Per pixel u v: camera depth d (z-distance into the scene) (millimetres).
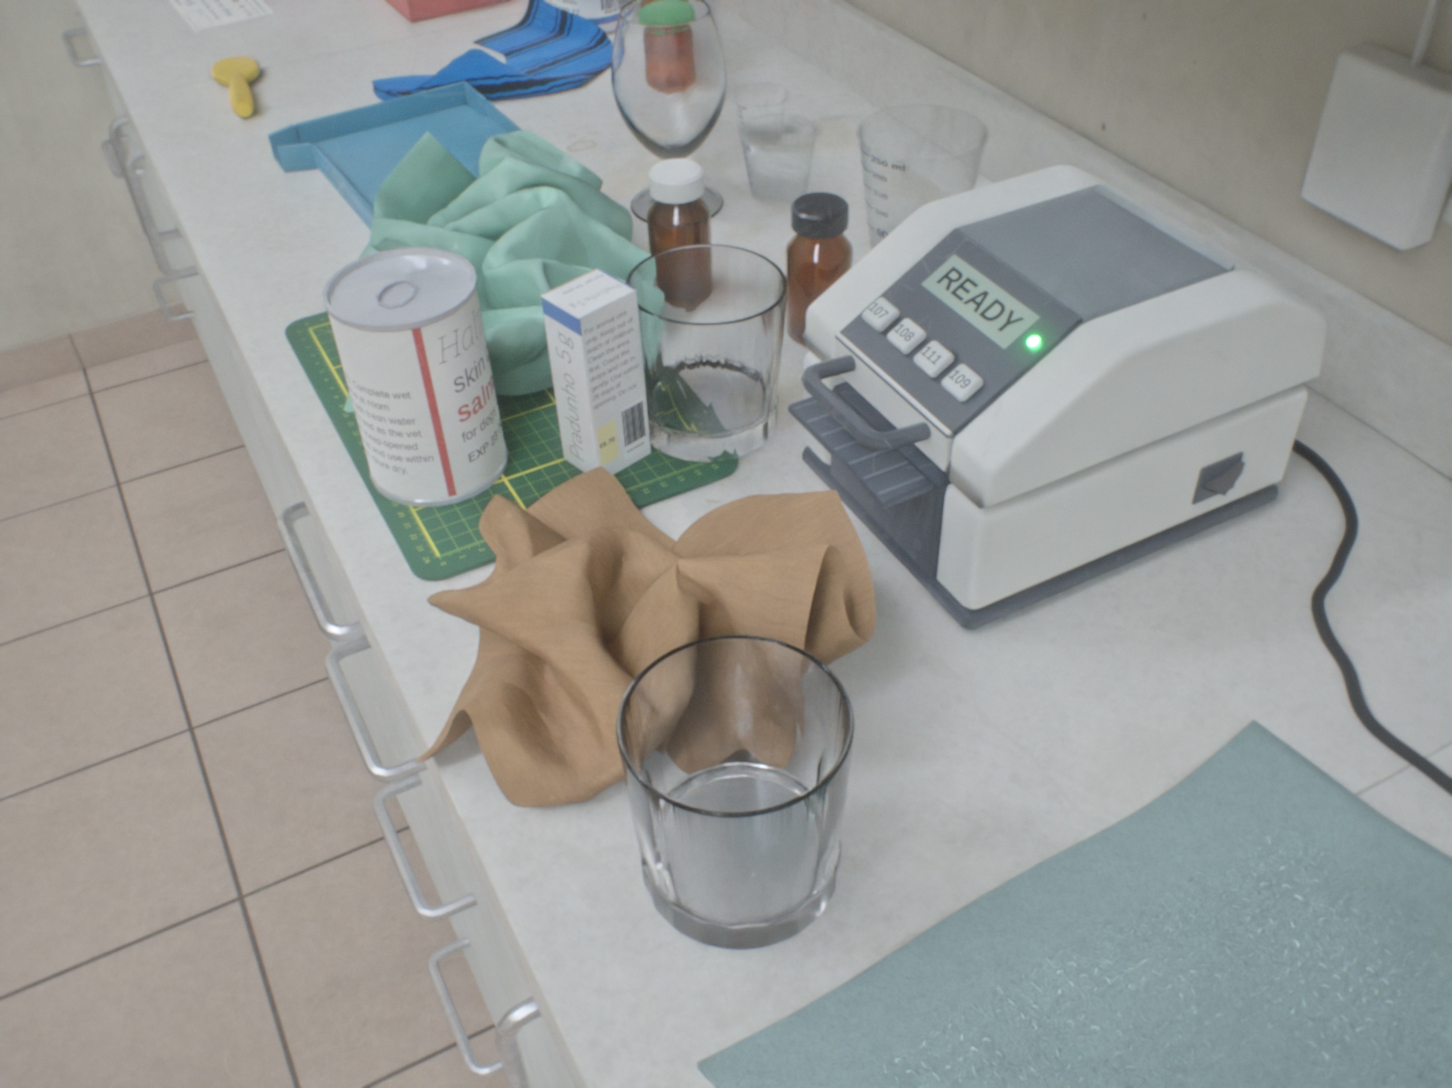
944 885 505
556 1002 474
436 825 1086
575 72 1095
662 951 488
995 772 545
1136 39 783
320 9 1233
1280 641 594
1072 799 533
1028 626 606
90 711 1799
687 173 770
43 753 1746
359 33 1184
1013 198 630
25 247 2268
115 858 1617
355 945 1517
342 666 1627
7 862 1618
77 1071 1414
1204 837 512
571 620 531
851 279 627
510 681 552
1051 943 480
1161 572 630
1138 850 508
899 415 586
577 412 668
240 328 820
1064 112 861
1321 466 678
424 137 827
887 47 989
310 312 831
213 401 2340
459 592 572
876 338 601
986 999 465
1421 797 529
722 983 477
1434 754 545
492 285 769
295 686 1822
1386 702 566
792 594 524
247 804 1673
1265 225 743
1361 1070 442
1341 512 659
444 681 592
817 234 732
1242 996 463
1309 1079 440
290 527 846
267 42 1175
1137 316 550
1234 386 580
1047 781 540
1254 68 713
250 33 1193
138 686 1831
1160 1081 441
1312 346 591
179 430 2278
